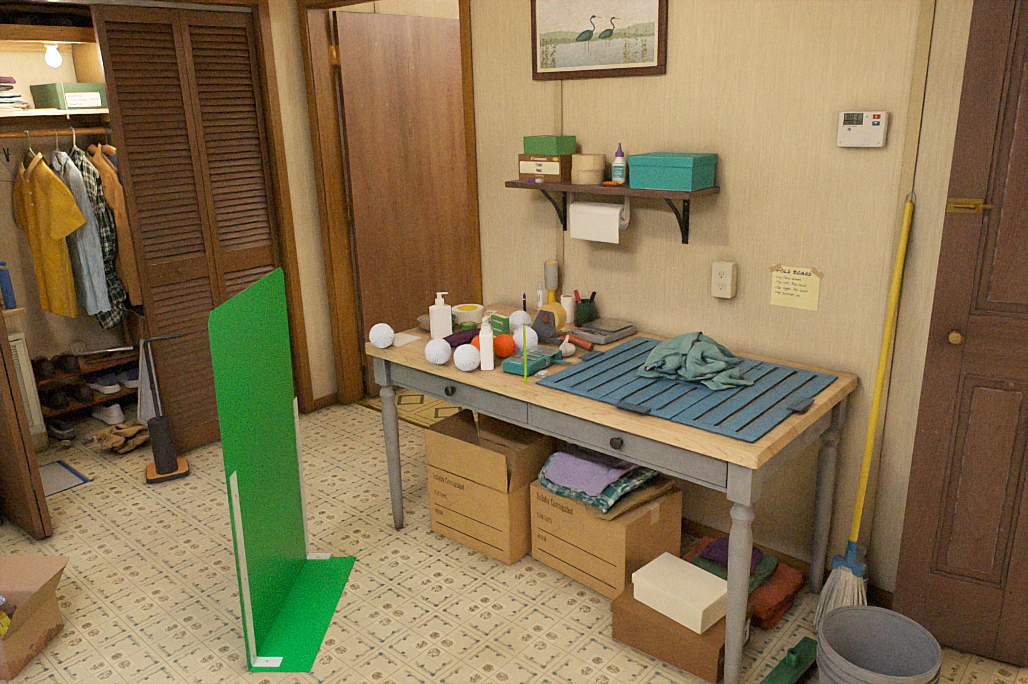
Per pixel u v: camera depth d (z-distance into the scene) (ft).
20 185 12.275
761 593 8.134
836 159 7.415
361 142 13.149
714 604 7.253
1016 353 6.553
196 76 11.401
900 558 7.495
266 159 12.461
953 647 7.488
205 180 11.768
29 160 12.110
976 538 7.126
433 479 9.623
